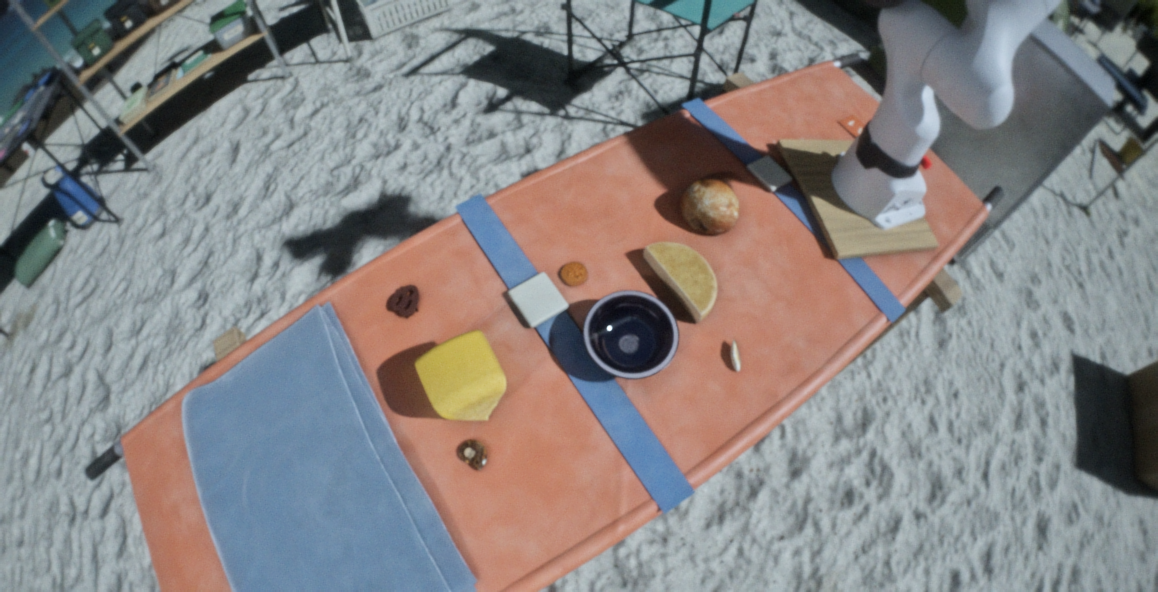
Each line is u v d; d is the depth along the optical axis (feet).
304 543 1.852
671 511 3.528
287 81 6.118
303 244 4.717
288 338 2.251
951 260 4.284
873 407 3.718
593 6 6.337
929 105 1.711
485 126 5.221
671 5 3.892
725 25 6.080
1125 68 8.287
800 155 2.578
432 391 1.862
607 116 5.195
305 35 6.743
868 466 3.519
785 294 2.282
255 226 4.897
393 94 5.632
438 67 5.810
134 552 3.426
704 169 2.616
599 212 2.515
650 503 1.914
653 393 2.124
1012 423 3.486
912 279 2.266
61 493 3.655
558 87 5.444
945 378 3.757
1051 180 4.880
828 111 2.851
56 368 4.364
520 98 5.399
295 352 2.208
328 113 5.610
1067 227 4.480
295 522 1.890
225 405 2.118
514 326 2.288
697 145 2.692
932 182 2.587
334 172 5.113
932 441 3.534
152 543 1.896
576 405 2.121
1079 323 3.844
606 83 5.457
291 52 6.529
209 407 2.097
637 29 6.004
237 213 5.019
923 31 1.392
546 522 1.923
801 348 2.151
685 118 2.784
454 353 1.897
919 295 2.533
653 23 6.079
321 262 4.602
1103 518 2.835
